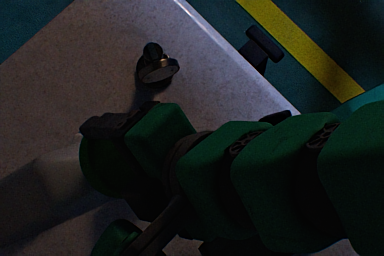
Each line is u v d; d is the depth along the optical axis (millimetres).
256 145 629
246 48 1220
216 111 1174
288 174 599
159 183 729
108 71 1188
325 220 586
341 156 556
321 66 1819
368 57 1824
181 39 1198
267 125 670
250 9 1849
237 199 637
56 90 1183
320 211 584
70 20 1205
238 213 643
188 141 705
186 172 670
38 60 1193
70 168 874
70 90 1182
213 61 1190
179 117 728
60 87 1183
